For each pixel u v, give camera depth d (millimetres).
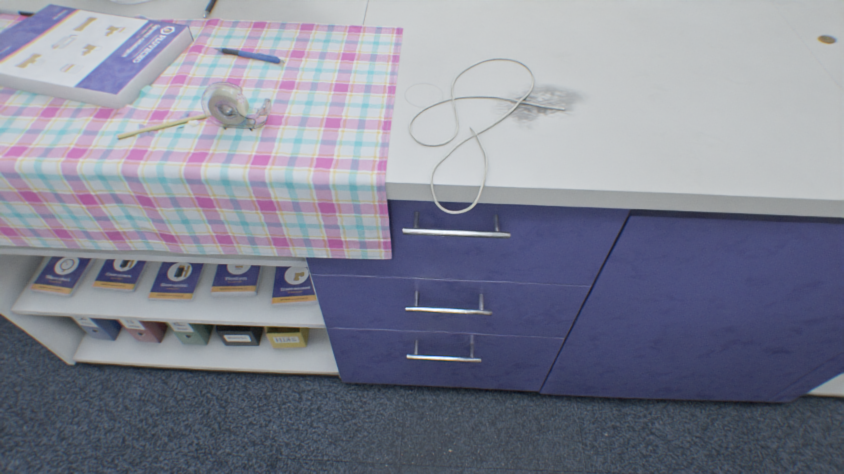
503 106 845
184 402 1470
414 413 1461
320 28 983
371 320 1108
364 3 1047
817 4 1080
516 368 1272
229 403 1471
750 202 736
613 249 872
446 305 1044
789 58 951
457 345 1186
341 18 1009
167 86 861
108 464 1358
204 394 1486
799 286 938
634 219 807
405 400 1484
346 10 1029
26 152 754
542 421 1453
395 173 743
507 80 890
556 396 1499
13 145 765
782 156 779
